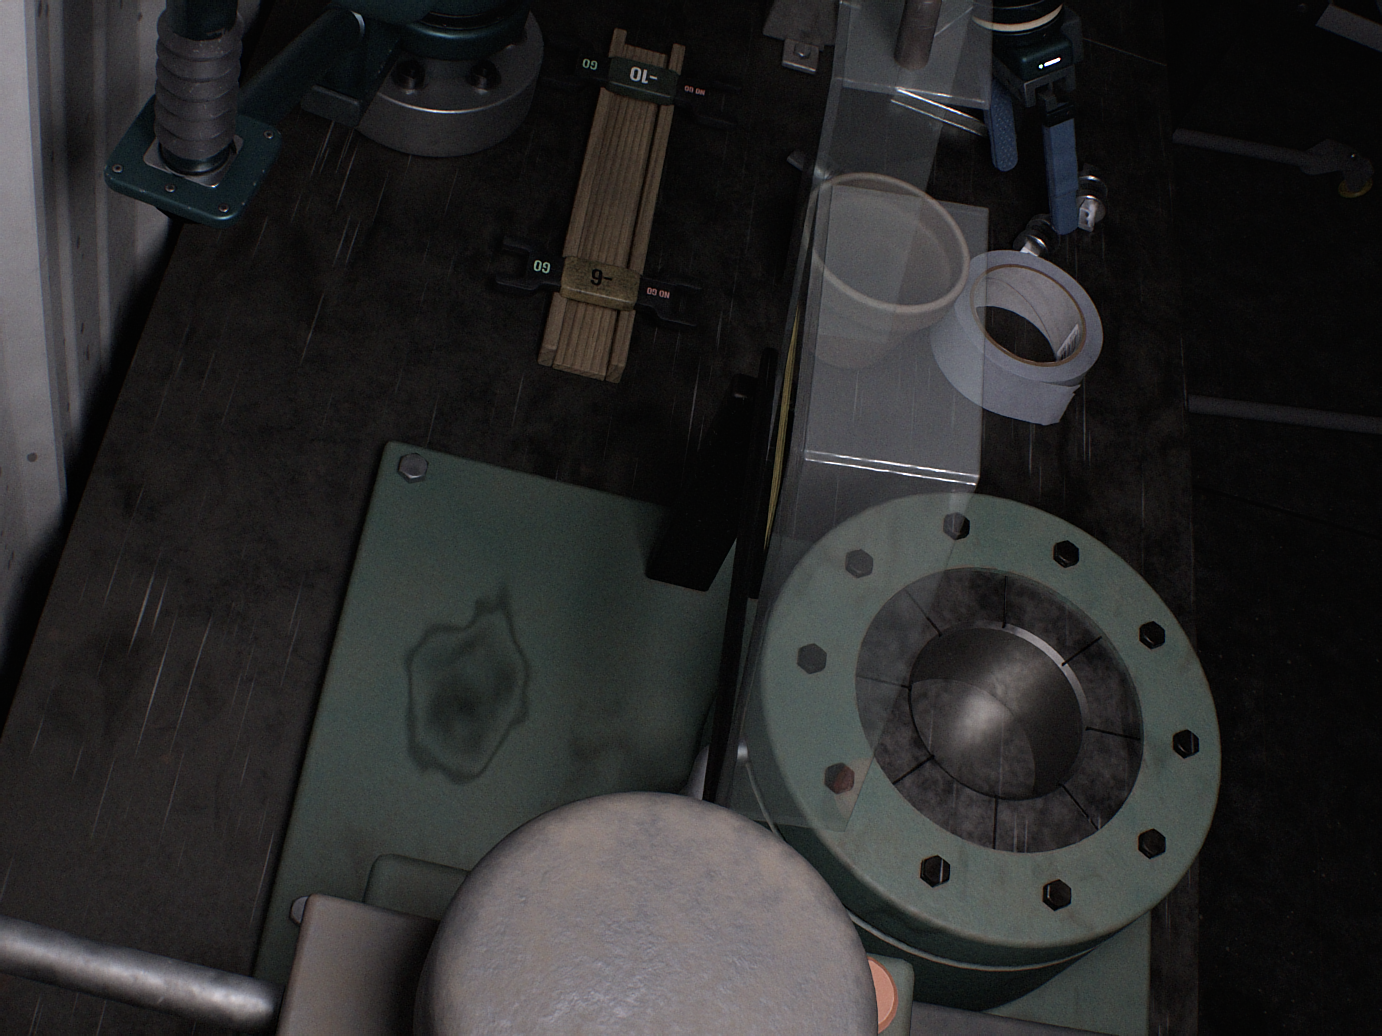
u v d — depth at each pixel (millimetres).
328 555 1021
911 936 827
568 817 542
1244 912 2044
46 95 841
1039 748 939
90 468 1203
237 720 957
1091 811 864
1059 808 861
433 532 1016
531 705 977
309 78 897
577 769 965
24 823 896
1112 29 1447
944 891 819
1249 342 2526
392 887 737
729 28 1327
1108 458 1204
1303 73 2901
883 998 742
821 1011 528
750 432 901
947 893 818
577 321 1141
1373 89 2937
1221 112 2782
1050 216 1207
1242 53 2882
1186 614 1153
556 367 1125
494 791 946
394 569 998
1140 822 863
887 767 849
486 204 1181
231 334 1080
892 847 824
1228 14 2031
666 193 1225
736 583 796
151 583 984
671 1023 513
